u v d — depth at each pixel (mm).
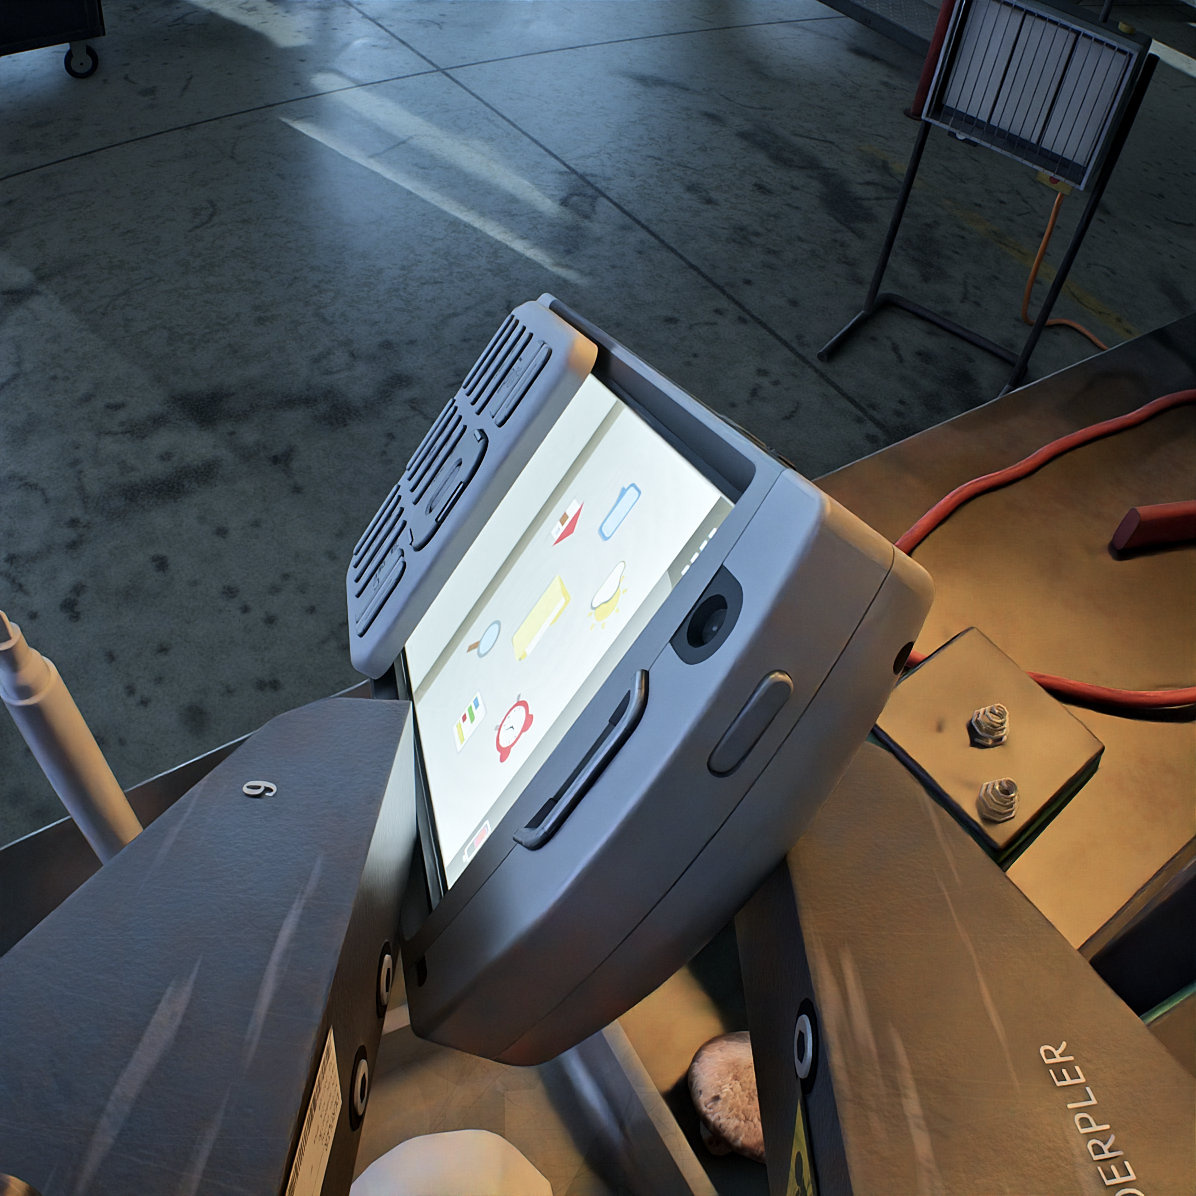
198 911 87
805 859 99
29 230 2080
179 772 387
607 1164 313
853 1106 74
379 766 108
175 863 92
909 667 457
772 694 89
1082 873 400
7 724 1319
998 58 1584
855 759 115
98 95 2531
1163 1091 75
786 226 2355
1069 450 574
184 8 2979
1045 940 91
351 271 2057
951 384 2030
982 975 87
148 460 1662
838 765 96
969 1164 69
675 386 126
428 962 107
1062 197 1836
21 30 2372
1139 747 444
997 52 1540
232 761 106
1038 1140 71
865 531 90
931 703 324
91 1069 70
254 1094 71
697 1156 319
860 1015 82
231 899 89
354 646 166
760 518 95
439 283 2056
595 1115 322
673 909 97
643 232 2262
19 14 2337
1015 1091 75
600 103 2688
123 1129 66
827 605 90
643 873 94
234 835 96
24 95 2523
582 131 2563
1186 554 530
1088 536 529
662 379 130
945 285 2276
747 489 100
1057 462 565
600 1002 101
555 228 2235
